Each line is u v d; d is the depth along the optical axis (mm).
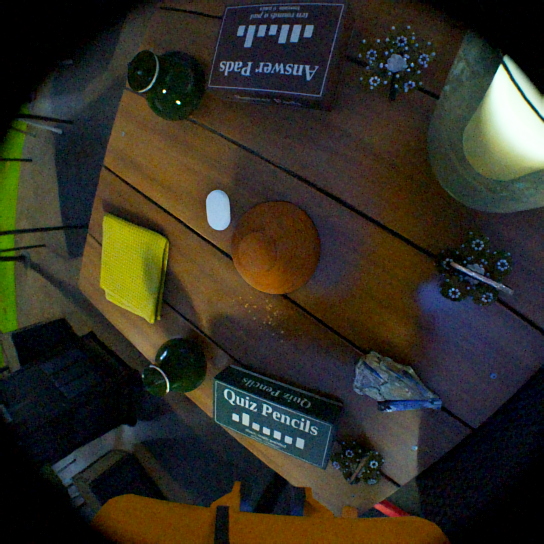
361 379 331
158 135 396
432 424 319
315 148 310
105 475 1813
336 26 236
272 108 319
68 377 1523
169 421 1736
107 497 1752
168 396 1678
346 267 324
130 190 441
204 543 120
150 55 271
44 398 1348
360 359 329
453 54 234
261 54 271
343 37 245
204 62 341
